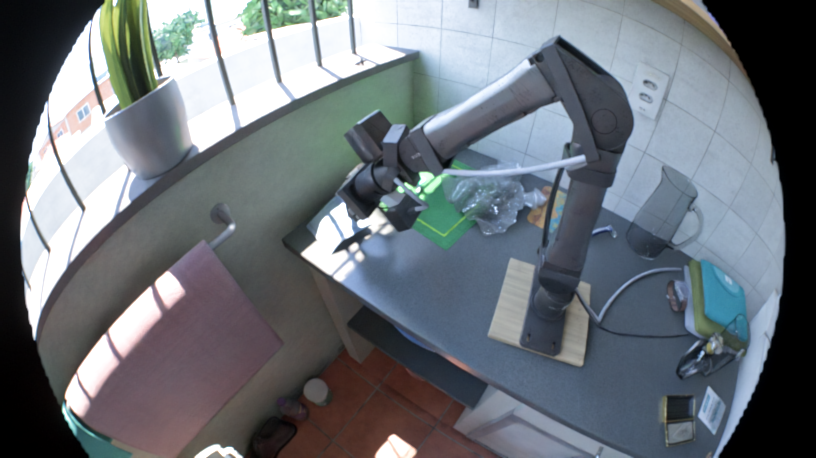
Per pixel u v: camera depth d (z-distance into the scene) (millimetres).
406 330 527
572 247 370
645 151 562
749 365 334
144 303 374
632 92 497
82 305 310
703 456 241
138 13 224
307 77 629
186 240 488
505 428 665
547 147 740
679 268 565
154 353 390
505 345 488
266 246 683
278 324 848
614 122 228
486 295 557
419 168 433
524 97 278
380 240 652
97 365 292
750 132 293
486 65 694
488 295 556
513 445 739
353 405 1163
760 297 414
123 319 347
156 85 341
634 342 466
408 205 534
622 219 693
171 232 453
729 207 446
